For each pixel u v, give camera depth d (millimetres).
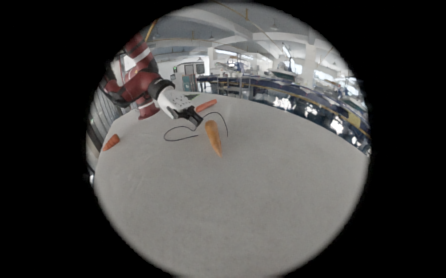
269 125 421
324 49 1872
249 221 152
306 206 155
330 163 236
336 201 133
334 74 4962
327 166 230
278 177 225
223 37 4761
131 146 323
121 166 232
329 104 1877
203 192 202
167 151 302
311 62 2899
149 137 369
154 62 325
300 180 210
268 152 294
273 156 281
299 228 121
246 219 156
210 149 309
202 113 530
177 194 193
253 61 7056
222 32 3839
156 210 154
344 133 1902
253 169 249
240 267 79
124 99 195
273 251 97
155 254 75
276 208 167
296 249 86
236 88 2525
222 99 736
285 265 65
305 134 376
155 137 367
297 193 185
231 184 219
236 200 189
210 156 287
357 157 224
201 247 111
